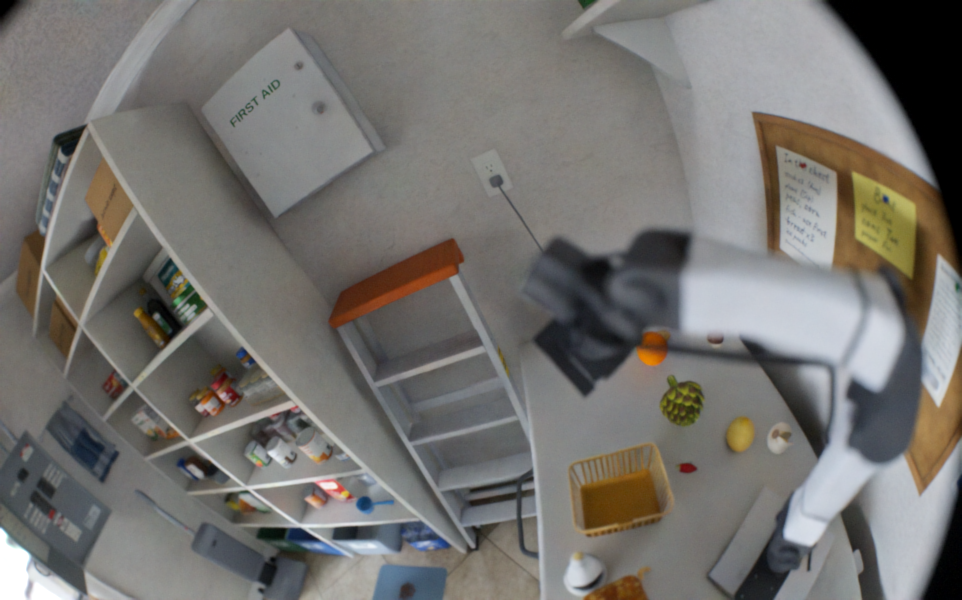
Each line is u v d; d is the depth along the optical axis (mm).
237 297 740
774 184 302
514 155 716
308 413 879
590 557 430
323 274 1015
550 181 744
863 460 84
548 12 436
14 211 504
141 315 895
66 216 555
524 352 969
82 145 382
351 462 1074
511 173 749
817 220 226
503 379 927
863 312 69
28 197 542
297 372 869
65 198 483
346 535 1691
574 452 654
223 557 1472
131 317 989
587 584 413
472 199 812
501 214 828
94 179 481
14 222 545
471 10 468
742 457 421
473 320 855
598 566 422
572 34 417
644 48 358
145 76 532
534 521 1399
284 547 1903
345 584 1598
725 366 560
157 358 822
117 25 272
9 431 689
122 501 1218
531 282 294
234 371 1372
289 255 962
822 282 98
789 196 275
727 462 437
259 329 784
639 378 687
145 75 529
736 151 371
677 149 593
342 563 1719
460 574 1375
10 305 775
